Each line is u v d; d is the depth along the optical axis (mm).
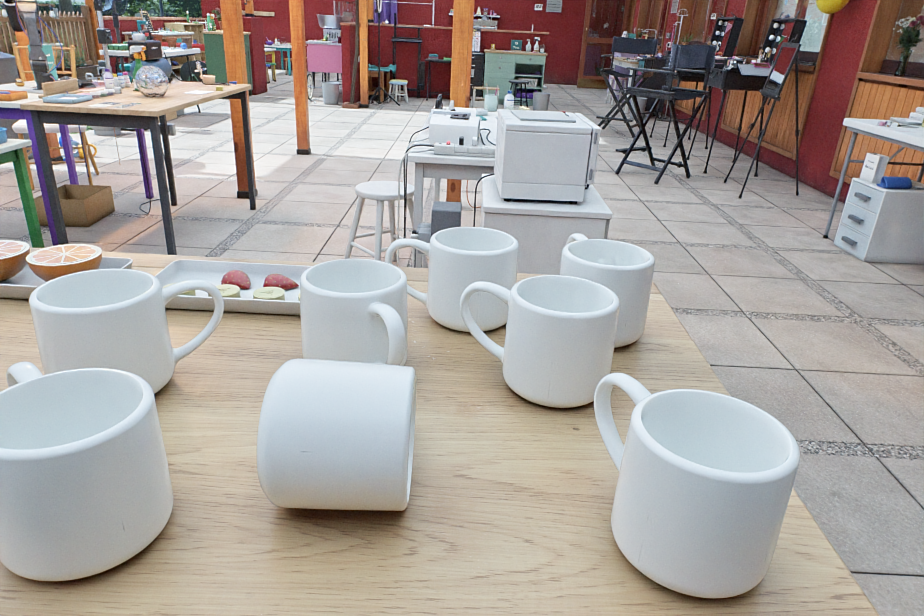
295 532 412
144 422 367
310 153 6125
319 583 376
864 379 2548
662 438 428
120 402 412
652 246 3988
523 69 10687
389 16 14119
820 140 5704
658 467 356
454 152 2378
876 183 3917
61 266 703
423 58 10669
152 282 540
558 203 1975
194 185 4815
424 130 2889
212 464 469
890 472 2007
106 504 353
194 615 352
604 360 546
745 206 5037
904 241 3862
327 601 365
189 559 387
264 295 714
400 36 10541
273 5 14261
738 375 2528
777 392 2421
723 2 10110
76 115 2882
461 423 532
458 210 2188
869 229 3867
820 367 2623
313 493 390
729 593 367
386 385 400
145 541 381
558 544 413
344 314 537
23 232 3667
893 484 1948
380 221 3070
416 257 2532
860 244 3945
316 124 7737
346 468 383
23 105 2840
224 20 4092
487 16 13751
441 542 410
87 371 404
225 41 4141
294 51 5688
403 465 385
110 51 6837
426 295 706
